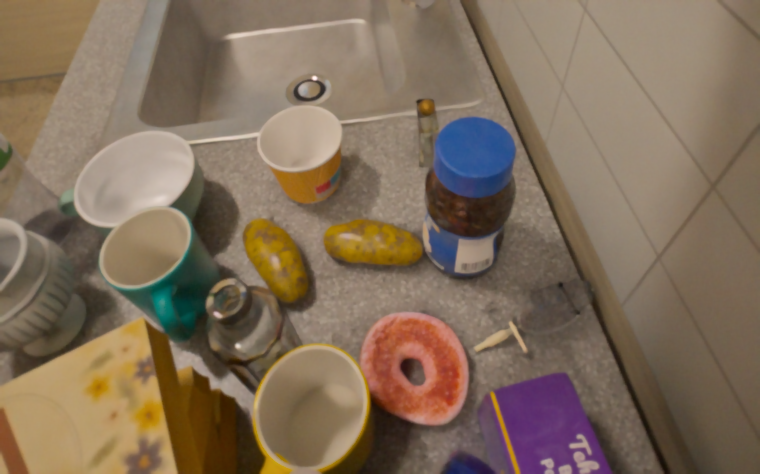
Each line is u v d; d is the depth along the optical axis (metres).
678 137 0.344
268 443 0.327
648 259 0.402
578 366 0.426
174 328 0.393
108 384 0.284
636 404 0.467
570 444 0.323
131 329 0.306
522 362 0.430
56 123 0.660
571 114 0.513
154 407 0.274
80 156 0.617
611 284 0.472
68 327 0.459
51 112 0.675
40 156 0.620
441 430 0.397
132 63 0.735
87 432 0.267
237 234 0.532
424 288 0.482
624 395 0.408
